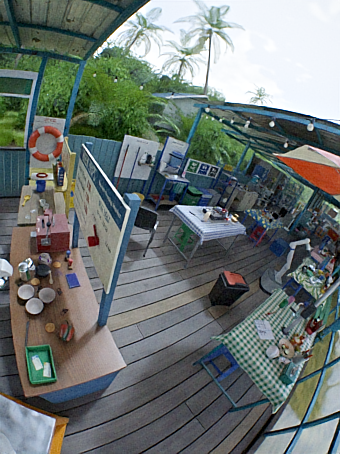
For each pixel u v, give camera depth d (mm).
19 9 679
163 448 829
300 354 1075
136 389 1242
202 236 2502
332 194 1686
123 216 527
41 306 822
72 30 1292
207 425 1065
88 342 797
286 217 9583
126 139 3246
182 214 2823
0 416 309
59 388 549
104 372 698
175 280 2599
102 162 3354
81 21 1144
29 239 1182
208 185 5492
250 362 1068
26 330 689
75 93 2287
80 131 6914
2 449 179
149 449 802
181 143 3965
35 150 2395
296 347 1220
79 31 1330
